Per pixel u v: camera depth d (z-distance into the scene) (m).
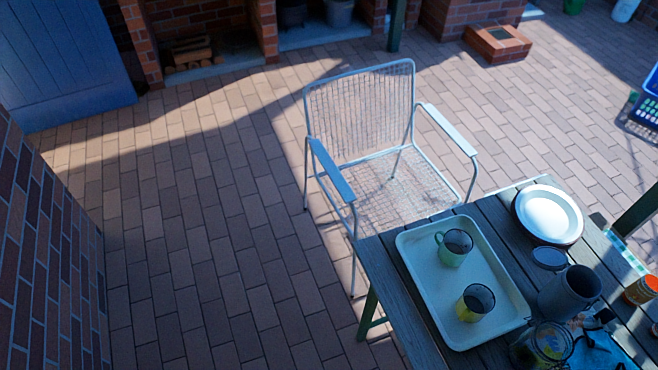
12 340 1.015
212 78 2.882
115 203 2.152
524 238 1.178
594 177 2.313
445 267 1.112
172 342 1.677
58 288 1.370
